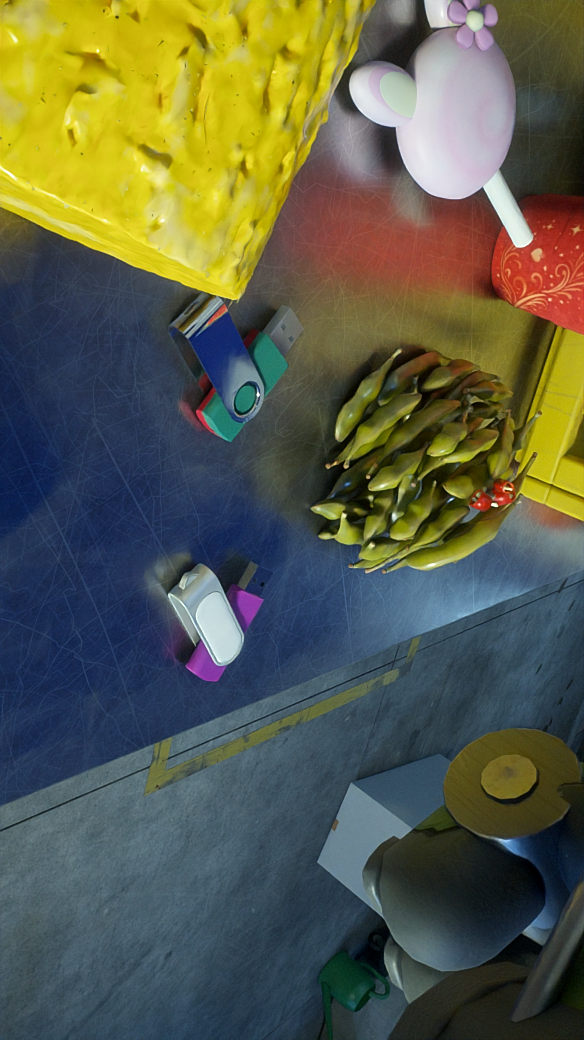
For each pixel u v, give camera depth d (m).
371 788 2.696
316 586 0.384
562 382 0.447
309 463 0.343
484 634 3.037
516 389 0.455
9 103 0.131
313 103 0.161
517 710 3.702
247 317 0.284
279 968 2.860
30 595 0.262
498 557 0.530
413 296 0.350
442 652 2.816
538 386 0.471
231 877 2.341
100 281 0.236
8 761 0.284
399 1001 3.293
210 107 0.141
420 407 0.362
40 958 1.834
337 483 0.357
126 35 0.132
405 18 0.283
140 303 0.249
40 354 0.231
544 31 0.344
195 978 2.424
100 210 0.137
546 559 0.596
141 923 2.086
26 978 1.826
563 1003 0.057
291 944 2.855
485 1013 0.059
